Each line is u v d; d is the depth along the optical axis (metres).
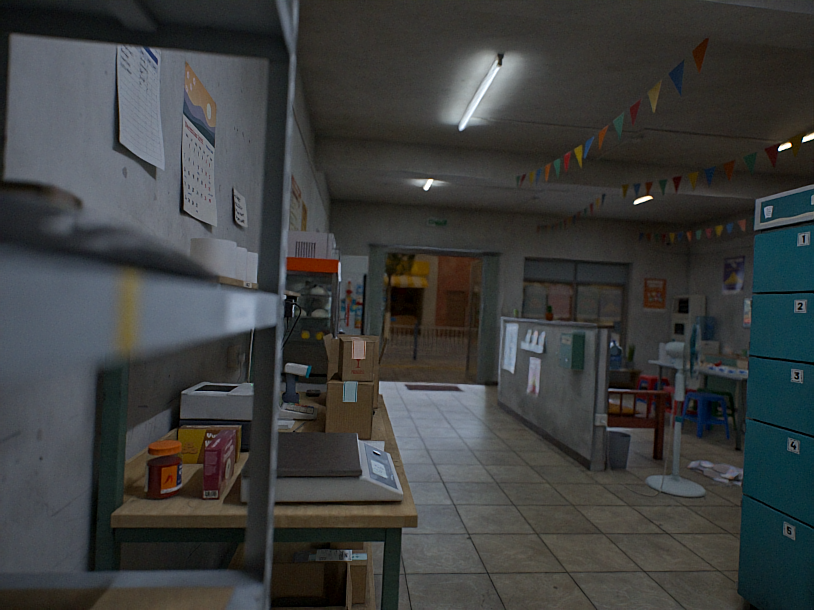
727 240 7.738
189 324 0.300
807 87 3.494
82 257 0.261
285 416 1.753
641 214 7.958
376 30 3.038
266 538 0.664
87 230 0.285
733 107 3.873
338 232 7.962
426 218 8.115
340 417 1.551
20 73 0.713
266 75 2.447
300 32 3.101
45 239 0.258
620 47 3.096
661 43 3.029
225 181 1.807
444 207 8.147
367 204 8.010
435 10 2.806
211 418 1.353
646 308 8.534
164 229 1.265
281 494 1.014
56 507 0.853
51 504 0.838
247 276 1.271
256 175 2.328
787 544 1.863
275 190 0.662
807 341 1.821
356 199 7.868
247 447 1.362
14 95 0.703
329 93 3.975
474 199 7.469
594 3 2.216
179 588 0.608
